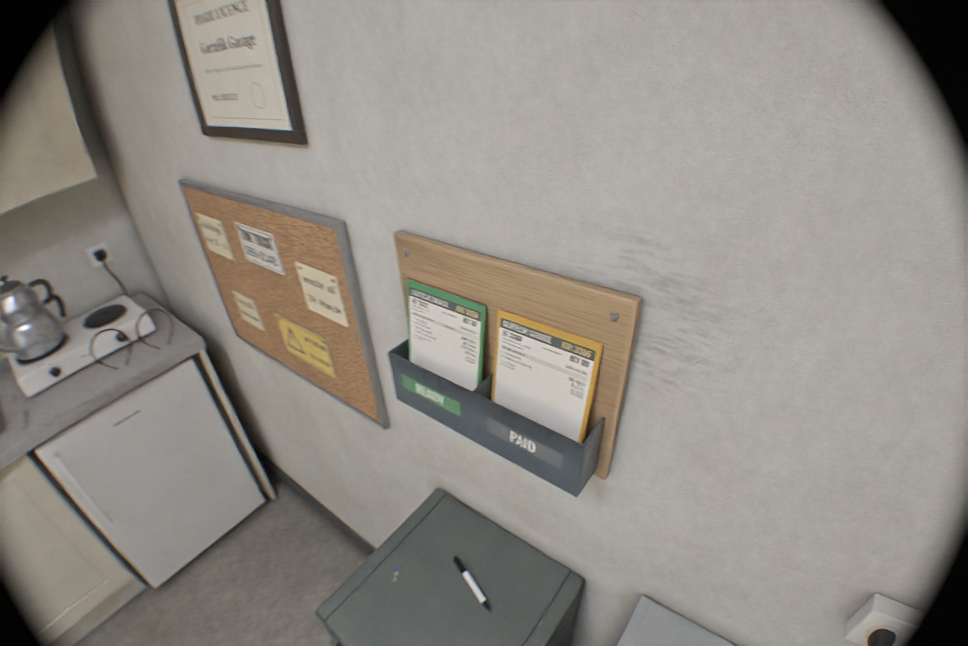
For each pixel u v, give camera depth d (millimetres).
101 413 1316
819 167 358
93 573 1432
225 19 736
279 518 1956
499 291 642
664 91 406
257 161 903
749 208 411
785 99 349
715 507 609
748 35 342
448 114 568
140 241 1764
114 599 1577
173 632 1538
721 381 515
